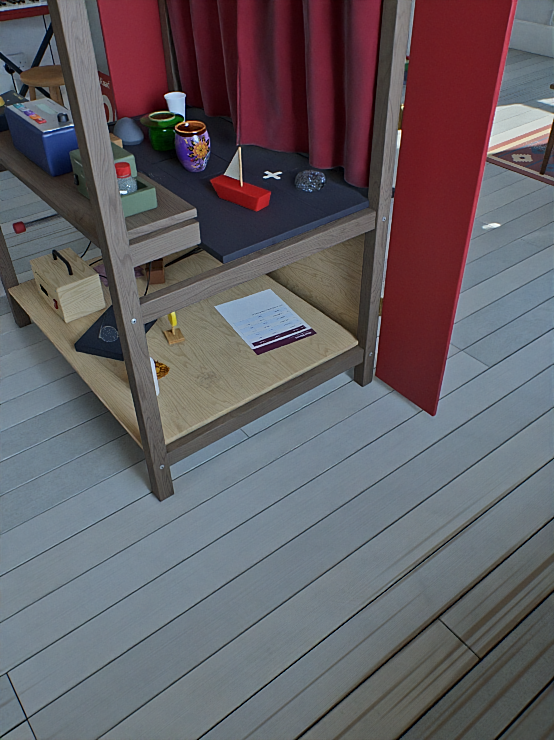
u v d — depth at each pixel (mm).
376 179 1616
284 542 1597
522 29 5049
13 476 1775
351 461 1801
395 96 1489
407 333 1828
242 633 1421
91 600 1484
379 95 1499
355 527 1630
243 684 1333
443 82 1399
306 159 1881
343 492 1716
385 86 1474
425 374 1838
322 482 1744
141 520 1655
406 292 1762
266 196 1618
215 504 1691
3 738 1261
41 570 1547
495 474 1759
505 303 2394
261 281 2224
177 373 1848
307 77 1636
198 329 2012
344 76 1611
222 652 1385
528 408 1958
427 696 1310
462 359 2143
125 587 1508
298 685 1330
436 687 1324
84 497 1715
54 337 1989
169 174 1814
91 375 1846
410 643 1396
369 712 1288
